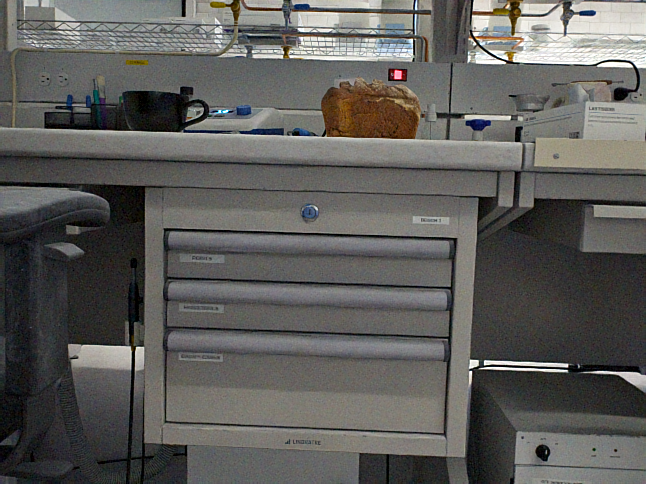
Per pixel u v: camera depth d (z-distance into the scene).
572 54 2.135
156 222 0.953
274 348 0.941
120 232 1.584
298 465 1.295
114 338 1.610
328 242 0.925
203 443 0.983
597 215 0.898
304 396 0.983
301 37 2.087
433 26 1.542
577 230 0.965
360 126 0.997
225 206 0.948
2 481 1.343
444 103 1.522
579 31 4.716
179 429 0.982
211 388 0.987
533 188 0.912
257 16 1.969
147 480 1.608
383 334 0.971
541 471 1.172
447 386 0.977
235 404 0.988
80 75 1.544
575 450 1.166
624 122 1.043
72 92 1.549
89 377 2.421
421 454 0.973
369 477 1.663
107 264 1.593
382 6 2.024
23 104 2.001
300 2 4.762
